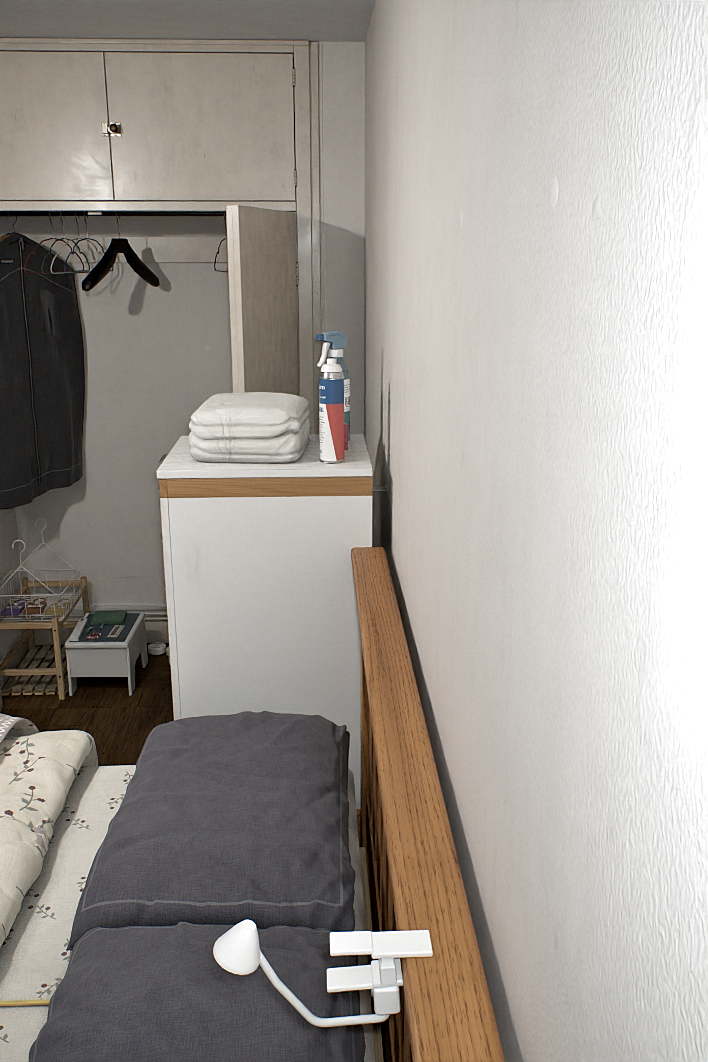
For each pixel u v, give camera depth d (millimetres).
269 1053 1202
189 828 1682
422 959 907
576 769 636
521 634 803
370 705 1423
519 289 793
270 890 1563
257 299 2782
